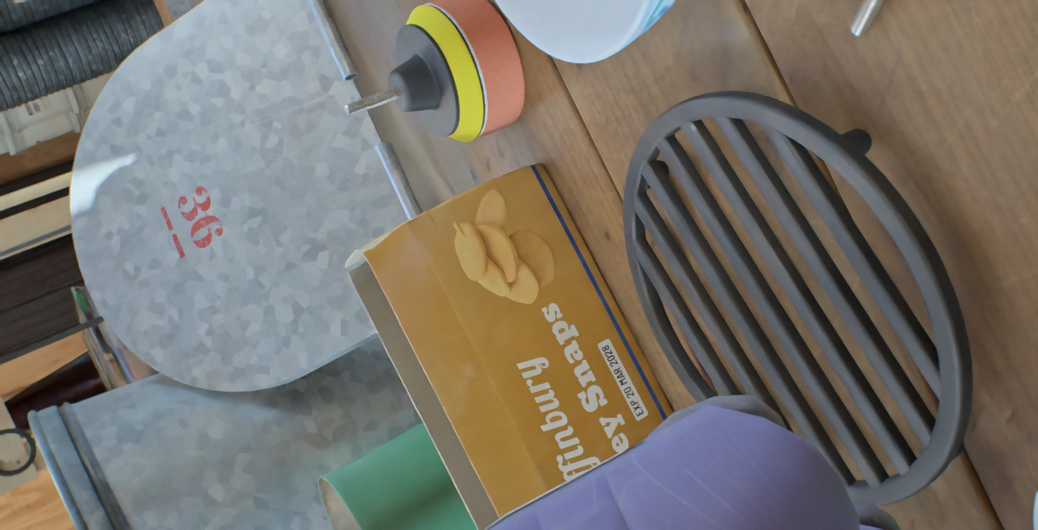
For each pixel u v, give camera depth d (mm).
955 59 301
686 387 475
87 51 4302
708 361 450
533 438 497
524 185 530
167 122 827
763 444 55
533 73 509
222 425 803
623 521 54
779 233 401
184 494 765
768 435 56
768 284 401
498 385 497
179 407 812
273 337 798
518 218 523
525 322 510
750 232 387
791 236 368
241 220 806
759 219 384
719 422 57
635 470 56
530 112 527
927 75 311
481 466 486
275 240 796
